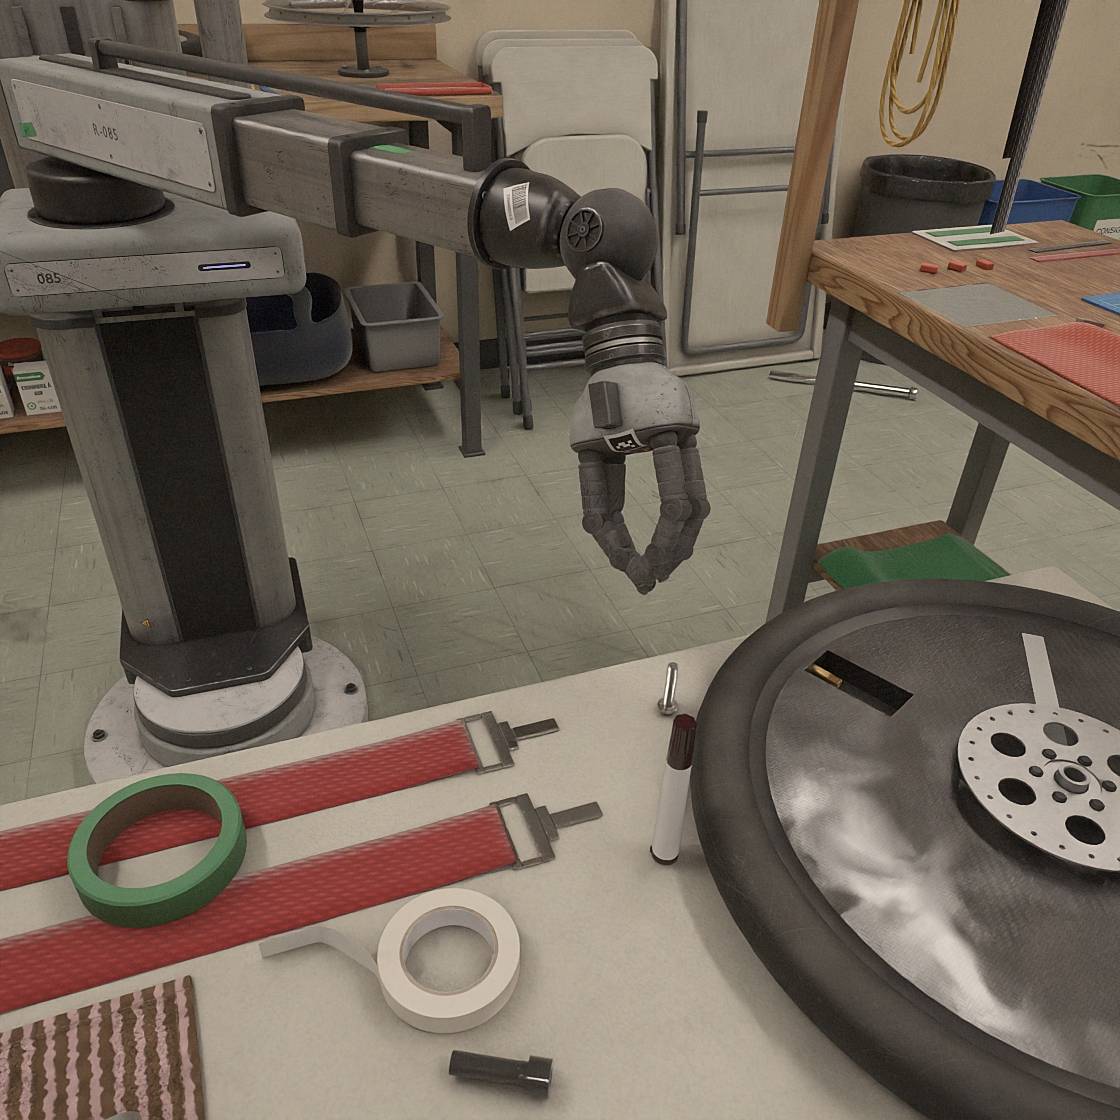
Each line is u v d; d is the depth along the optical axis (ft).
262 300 8.218
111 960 1.721
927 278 4.149
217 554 5.133
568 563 7.044
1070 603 2.502
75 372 4.364
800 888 1.770
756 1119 1.535
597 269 2.174
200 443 4.745
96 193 3.392
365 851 1.936
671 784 1.797
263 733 5.060
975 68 10.020
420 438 8.613
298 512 7.506
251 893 1.846
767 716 2.154
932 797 1.964
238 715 4.981
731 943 1.796
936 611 2.502
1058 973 1.647
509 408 9.189
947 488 8.170
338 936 1.738
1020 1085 1.456
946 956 1.669
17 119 3.424
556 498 7.815
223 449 4.800
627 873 1.919
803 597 5.598
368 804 2.043
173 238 3.477
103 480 4.706
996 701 2.213
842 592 2.513
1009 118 10.520
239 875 1.879
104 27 3.699
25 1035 1.594
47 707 5.627
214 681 5.114
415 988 1.643
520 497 7.809
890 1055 1.514
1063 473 3.539
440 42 8.070
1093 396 3.158
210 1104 1.526
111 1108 1.503
